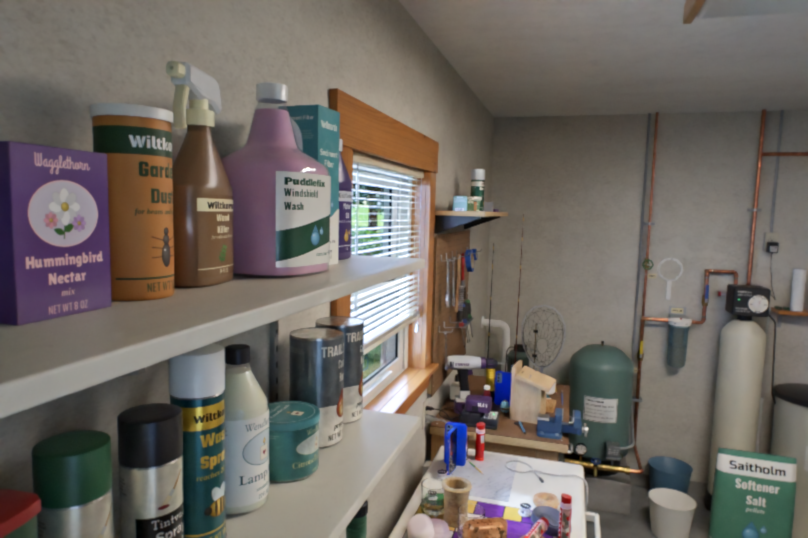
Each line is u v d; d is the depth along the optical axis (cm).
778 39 202.9
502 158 384.3
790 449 317.3
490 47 221.1
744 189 344.1
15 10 57.1
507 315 393.4
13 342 38.3
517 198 383.9
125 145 53.8
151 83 75.7
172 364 67.2
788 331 344.3
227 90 92.0
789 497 291.6
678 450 369.0
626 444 347.8
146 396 77.9
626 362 342.4
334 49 130.9
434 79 221.7
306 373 98.7
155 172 55.6
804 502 313.2
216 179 67.1
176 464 61.2
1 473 58.2
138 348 38.8
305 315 123.8
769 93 290.2
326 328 107.2
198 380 67.0
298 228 76.8
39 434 62.2
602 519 334.8
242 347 78.7
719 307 354.1
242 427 76.5
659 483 350.8
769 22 185.6
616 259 369.2
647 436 373.8
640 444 375.6
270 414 90.4
